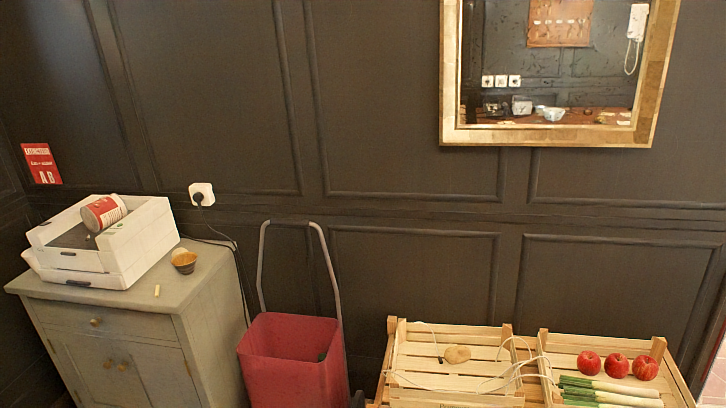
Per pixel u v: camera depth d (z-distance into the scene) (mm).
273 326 1645
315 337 1623
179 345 1459
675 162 1233
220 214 1670
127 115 1564
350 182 1490
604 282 1449
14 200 1811
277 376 1440
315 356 1668
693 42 1093
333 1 1244
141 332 1473
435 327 1554
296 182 1533
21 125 1694
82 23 1441
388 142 1397
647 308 1457
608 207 1335
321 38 1297
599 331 1538
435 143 1365
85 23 1439
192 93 1469
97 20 1424
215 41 1371
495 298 1569
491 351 1520
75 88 1561
